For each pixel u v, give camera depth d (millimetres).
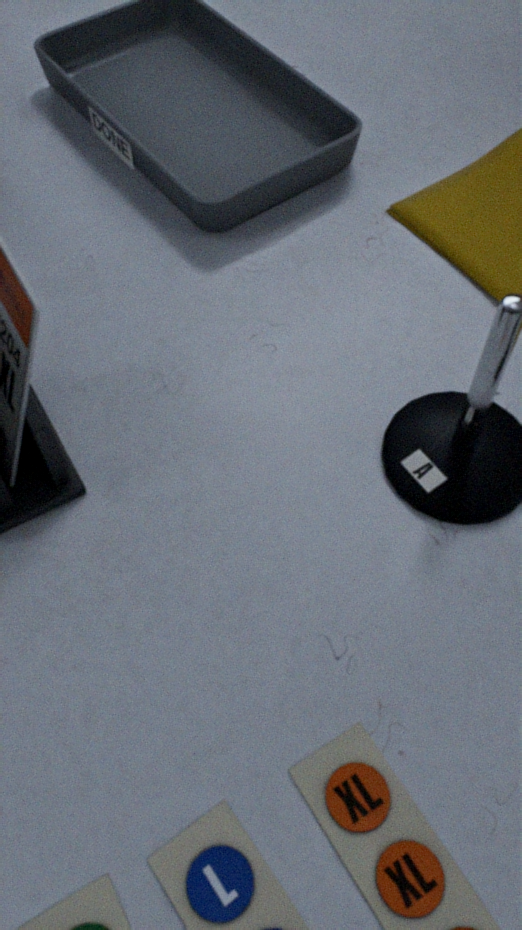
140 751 249
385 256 368
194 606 275
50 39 427
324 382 328
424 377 329
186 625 271
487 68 450
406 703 257
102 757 248
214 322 346
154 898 227
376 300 353
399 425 309
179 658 265
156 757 248
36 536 290
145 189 394
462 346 339
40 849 234
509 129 420
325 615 273
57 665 264
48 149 411
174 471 305
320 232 377
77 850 234
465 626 271
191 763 247
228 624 271
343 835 235
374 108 430
